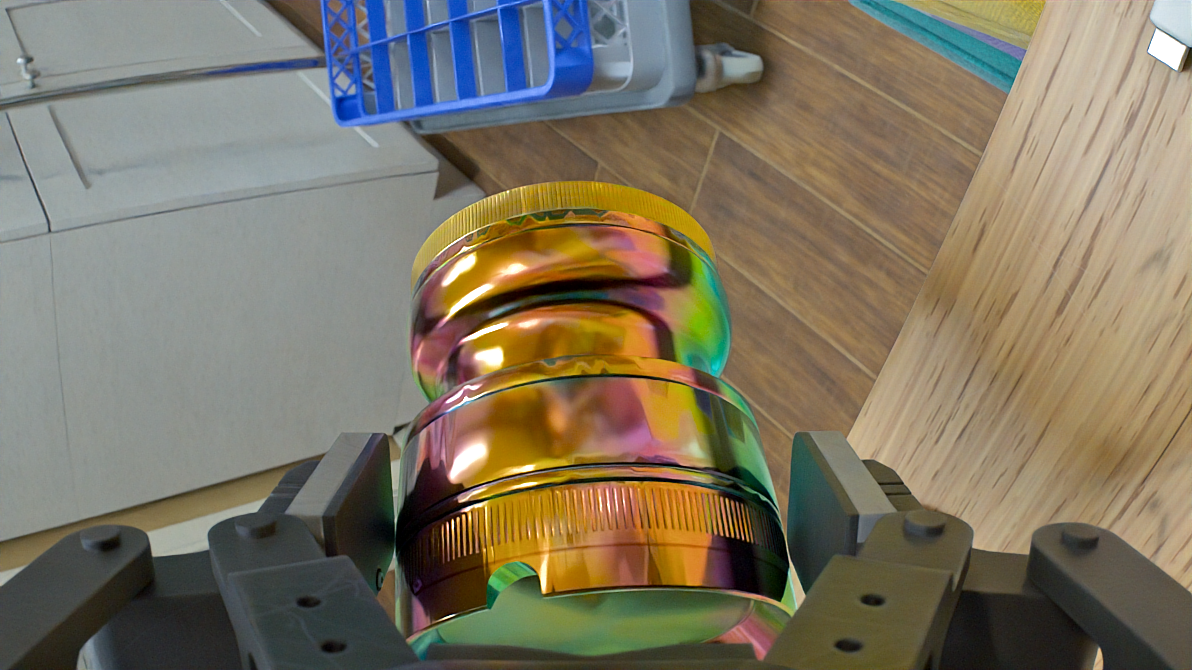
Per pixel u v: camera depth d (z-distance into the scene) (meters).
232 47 1.835
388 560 0.161
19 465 1.453
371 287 1.703
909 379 0.249
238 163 1.502
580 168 1.524
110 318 1.416
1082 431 0.213
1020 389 0.225
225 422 1.682
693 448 0.152
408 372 1.886
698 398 0.159
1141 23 0.180
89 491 1.578
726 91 1.270
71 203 1.306
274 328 1.627
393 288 1.735
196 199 1.394
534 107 1.281
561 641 0.172
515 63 1.097
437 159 1.792
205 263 1.467
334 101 1.385
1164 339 0.193
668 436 0.151
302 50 1.884
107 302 1.396
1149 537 0.203
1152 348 0.196
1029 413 0.224
